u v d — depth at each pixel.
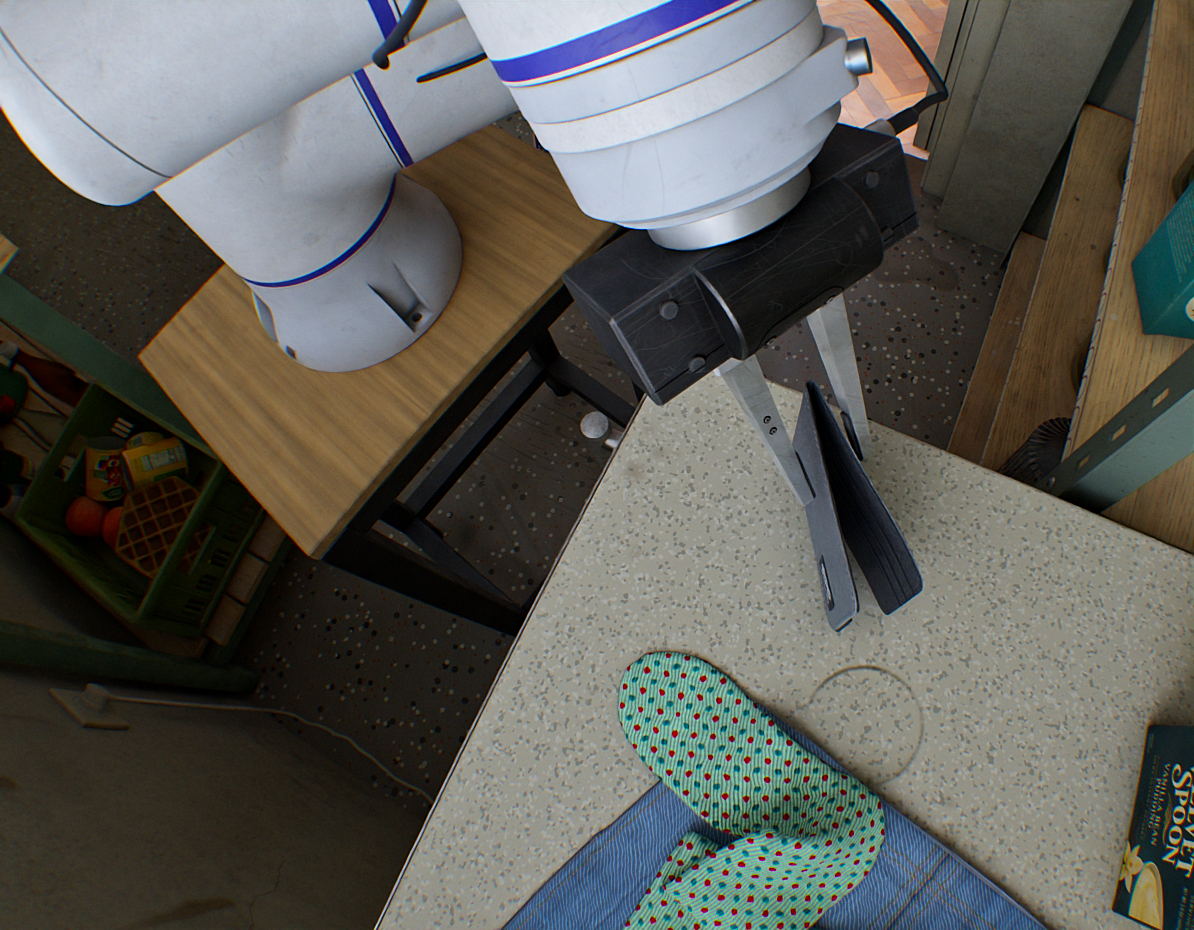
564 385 1.276
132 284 1.509
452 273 0.598
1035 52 1.052
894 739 0.373
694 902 0.321
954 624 0.397
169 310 1.476
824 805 0.343
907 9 1.833
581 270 0.250
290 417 0.565
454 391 0.578
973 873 0.339
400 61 0.403
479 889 0.341
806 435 0.366
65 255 1.556
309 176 0.419
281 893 0.623
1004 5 1.080
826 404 0.344
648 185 0.196
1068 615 0.397
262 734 1.041
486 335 0.593
